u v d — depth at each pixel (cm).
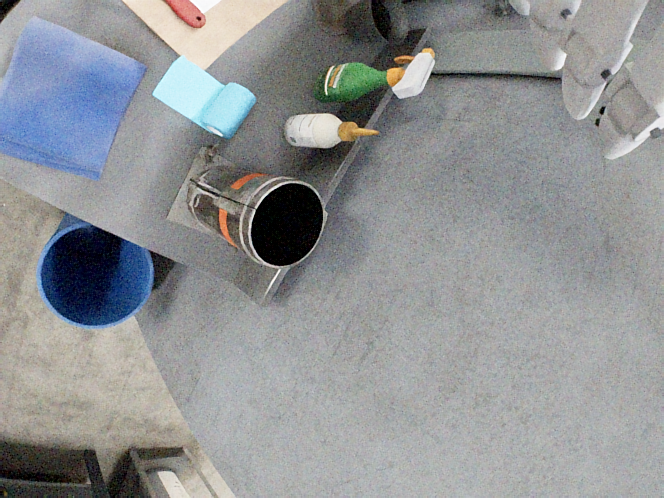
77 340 95.5
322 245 53.2
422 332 36.8
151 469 125.8
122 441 119.3
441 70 52.6
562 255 30.0
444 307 36.6
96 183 32.4
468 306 34.8
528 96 40.7
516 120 40.6
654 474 12.8
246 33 39.1
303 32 45.7
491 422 27.1
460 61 50.4
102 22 24.7
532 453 22.7
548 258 31.0
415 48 53.7
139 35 28.9
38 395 83.9
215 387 53.4
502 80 45.1
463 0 62.7
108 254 95.4
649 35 27.3
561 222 31.4
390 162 52.4
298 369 44.9
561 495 18.3
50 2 18.7
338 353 42.3
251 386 48.6
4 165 22.7
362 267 46.5
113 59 26.5
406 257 42.8
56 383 90.1
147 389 125.3
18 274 73.6
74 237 86.4
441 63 53.3
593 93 5.7
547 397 24.7
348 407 37.6
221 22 35.3
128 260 84.0
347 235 50.9
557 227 31.5
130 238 38.2
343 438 35.8
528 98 40.5
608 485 15.7
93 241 92.1
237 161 46.8
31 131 23.6
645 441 15.4
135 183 36.4
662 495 10.8
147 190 38.0
